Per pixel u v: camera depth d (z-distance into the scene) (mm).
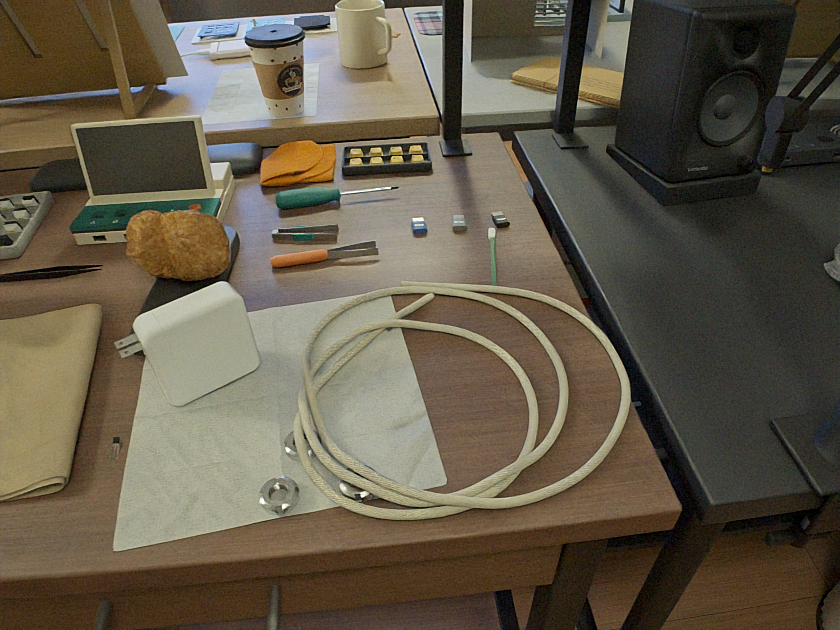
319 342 532
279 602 440
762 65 622
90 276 618
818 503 421
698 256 620
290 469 432
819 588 1101
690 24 598
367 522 401
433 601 1112
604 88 890
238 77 1002
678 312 554
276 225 683
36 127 874
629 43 708
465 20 1073
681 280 590
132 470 434
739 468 424
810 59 1035
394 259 627
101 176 669
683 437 447
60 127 870
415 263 621
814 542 1172
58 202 739
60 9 824
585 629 845
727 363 503
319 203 708
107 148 654
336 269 616
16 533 396
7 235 661
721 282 587
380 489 404
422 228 657
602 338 522
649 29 664
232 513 406
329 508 409
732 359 507
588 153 802
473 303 571
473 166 780
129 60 923
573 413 467
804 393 476
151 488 422
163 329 431
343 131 857
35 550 387
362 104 895
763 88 640
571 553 481
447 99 795
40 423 454
